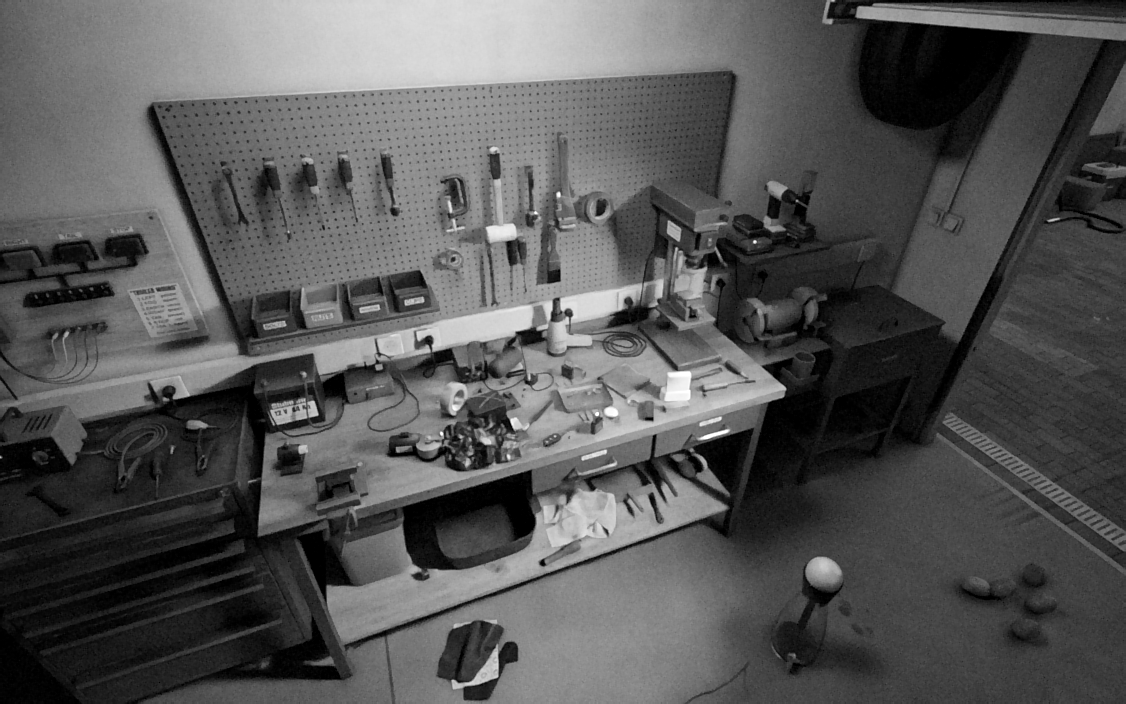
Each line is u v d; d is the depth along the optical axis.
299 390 1.806
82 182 1.488
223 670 2.085
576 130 1.901
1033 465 3.000
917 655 2.154
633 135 1.990
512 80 1.761
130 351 1.757
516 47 1.715
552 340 2.196
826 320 2.550
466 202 1.850
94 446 1.714
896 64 2.043
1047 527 2.661
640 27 1.825
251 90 1.521
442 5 1.585
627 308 2.434
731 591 2.371
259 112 1.534
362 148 1.679
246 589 1.767
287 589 1.880
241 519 1.660
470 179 1.852
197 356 1.843
